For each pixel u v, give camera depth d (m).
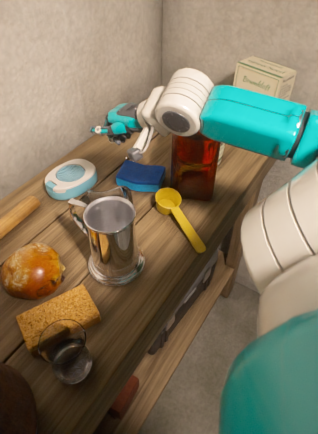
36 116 0.747
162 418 1.179
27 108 0.718
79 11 0.735
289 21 0.824
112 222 0.594
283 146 0.368
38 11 0.653
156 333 0.615
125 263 0.558
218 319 1.443
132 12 0.879
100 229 0.593
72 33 0.742
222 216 0.702
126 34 0.893
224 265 1.370
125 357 0.498
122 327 0.529
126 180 0.745
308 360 0.080
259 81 0.785
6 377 0.351
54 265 0.559
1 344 0.509
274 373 0.088
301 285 0.122
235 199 0.739
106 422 0.976
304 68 0.869
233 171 0.808
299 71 0.880
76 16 0.733
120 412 0.882
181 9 0.947
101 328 0.528
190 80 0.388
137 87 1.028
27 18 0.639
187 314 1.216
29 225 0.681
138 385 0.968
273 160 0.978
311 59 0.848
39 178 0.787
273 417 0.082
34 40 0.670
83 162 0.770
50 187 0.709
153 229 0.675
